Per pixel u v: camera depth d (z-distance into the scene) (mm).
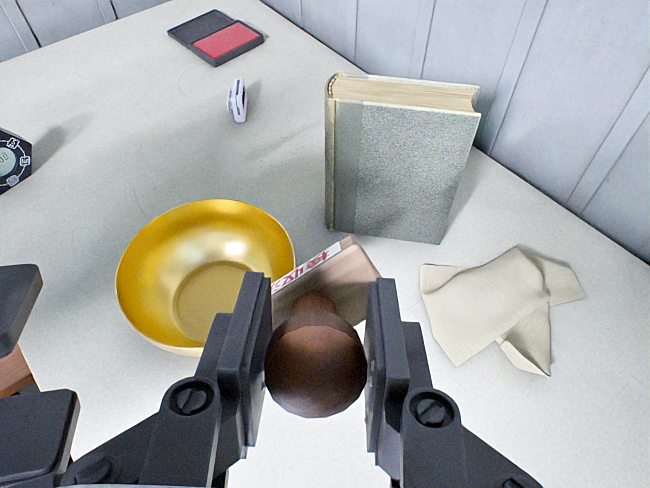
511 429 456
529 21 543
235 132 708
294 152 682
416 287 550
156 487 71
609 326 520
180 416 97
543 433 454
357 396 128
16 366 818
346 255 161
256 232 555
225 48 813
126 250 496
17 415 141
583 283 552
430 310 520
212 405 99
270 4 952
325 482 430
